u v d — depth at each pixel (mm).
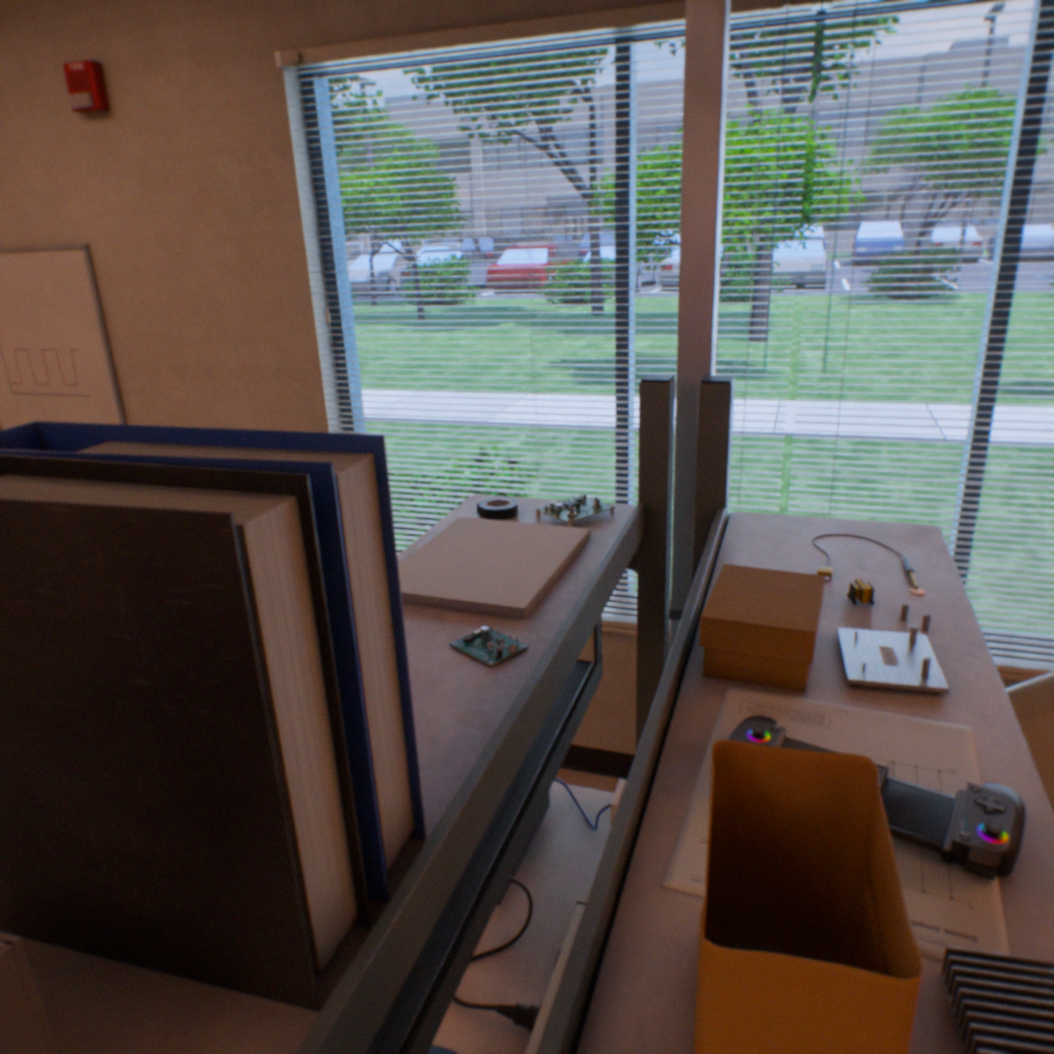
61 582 420
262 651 421
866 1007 332
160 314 2822
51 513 406
